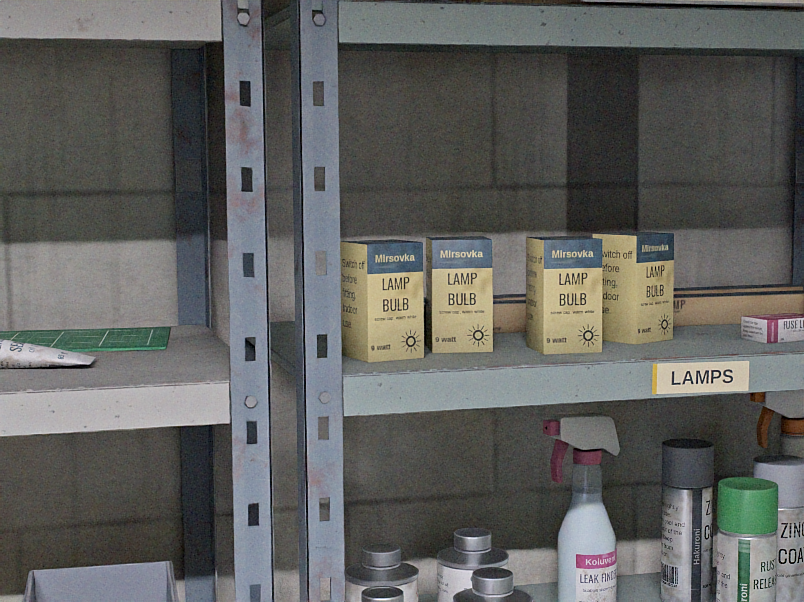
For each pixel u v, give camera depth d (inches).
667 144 71.67
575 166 70.43
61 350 52.15
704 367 53.66
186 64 64.17
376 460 69.09
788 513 62.90
